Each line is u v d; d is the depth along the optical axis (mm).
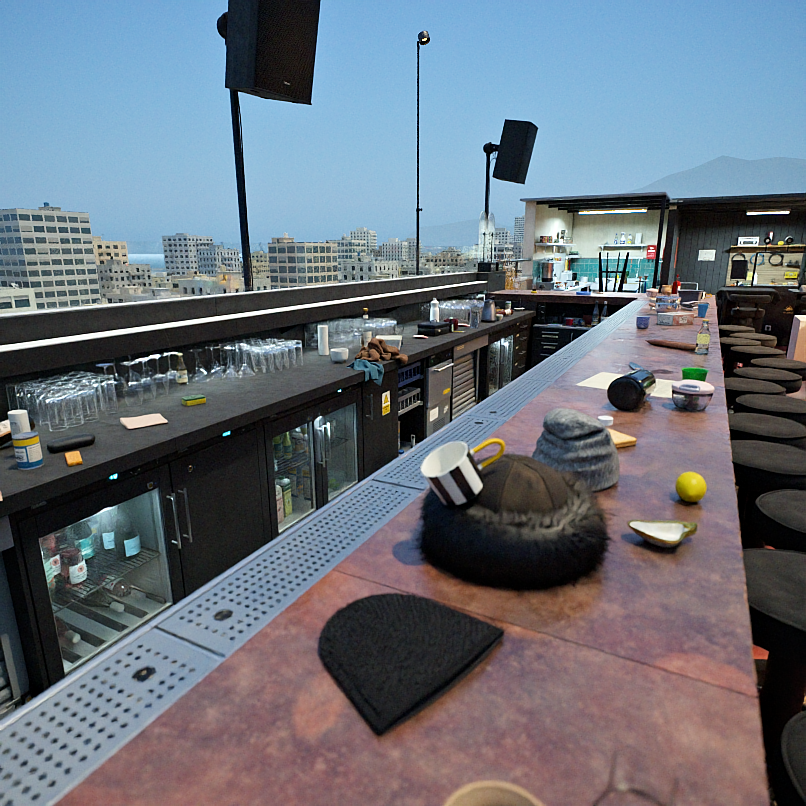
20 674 1907
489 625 765
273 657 724
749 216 11268
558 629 775
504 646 742
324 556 969
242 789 547
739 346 4912
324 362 3664
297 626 784
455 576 903
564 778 556
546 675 691
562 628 777
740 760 575
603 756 580
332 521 1095
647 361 2640
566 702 650
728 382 3585
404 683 652
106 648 2102
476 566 889
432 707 644
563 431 1190
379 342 3744
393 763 573
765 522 1819
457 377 5232
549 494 917
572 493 977
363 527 1070
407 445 4517
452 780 555
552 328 6603
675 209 9939
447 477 889
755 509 1899
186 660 724
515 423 1702
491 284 7084
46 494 1776
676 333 3523
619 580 889
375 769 567
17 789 551
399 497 1200
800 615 1304
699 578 893
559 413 1208
